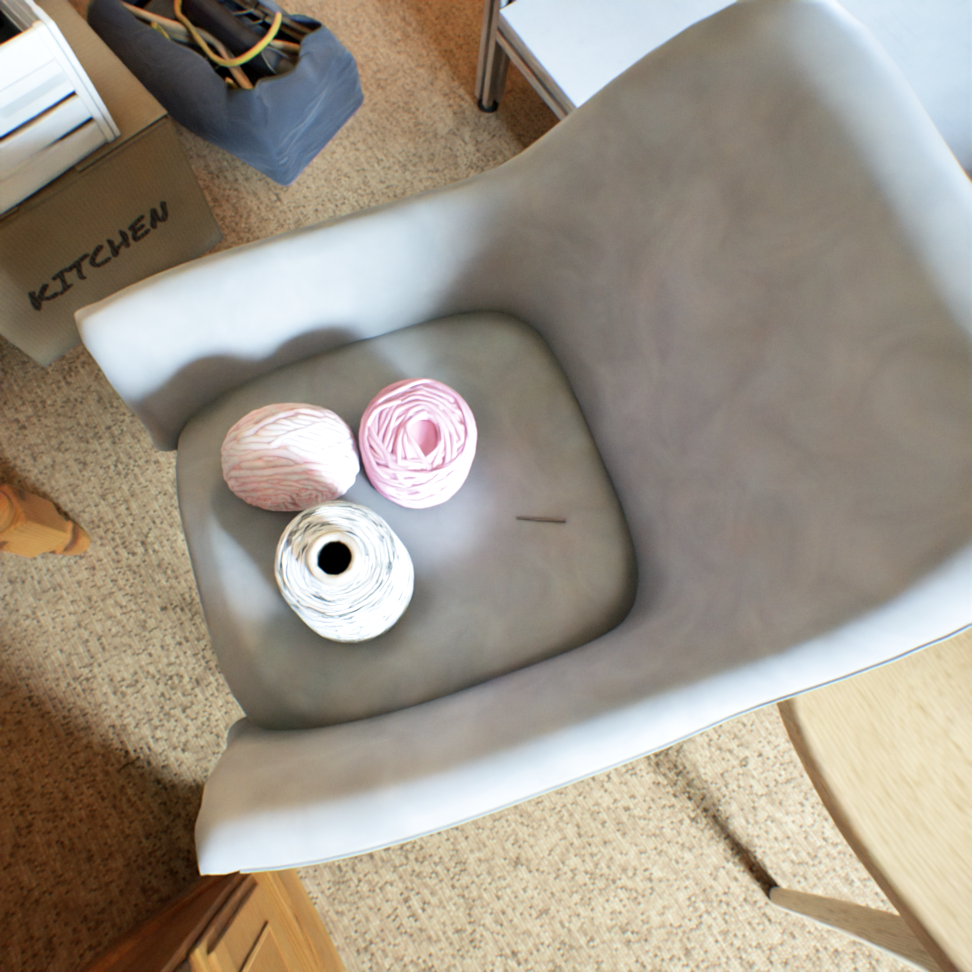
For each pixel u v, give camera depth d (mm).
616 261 601
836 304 433
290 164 1299
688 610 577
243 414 699
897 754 673
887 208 404
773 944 1012
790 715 687
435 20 1446
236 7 1423
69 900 1008
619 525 678
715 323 519
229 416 698
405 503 651
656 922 1013
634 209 561
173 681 1088
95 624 1108
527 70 1177
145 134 998
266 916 864
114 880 1013
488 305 739
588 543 670
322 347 715
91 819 1033
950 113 1106
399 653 639
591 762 521
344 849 502
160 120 1003
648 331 589
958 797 669
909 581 410
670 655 552
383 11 1450
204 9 1224
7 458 1179
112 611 1114
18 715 1070
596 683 557
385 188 1336
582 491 684
